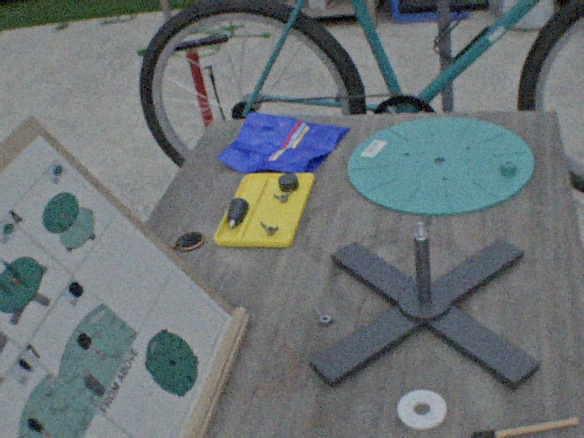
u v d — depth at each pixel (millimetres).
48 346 597
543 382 670
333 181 1042
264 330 801
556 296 765
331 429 669
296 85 3150
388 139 1108
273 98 1940
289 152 1108
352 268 843
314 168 1076
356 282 844
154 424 647
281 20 1716
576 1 1518
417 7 1917
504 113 1133
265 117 1157
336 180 1043
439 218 923
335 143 1122
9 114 3472
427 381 698
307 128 1175
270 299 844
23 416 548
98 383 620
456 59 1681
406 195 970
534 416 638
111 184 2667
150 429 640
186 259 939
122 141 2966
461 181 977
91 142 3013
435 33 3425
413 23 3588
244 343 788
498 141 1051
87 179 724
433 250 870
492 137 1061
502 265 801
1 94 3748
